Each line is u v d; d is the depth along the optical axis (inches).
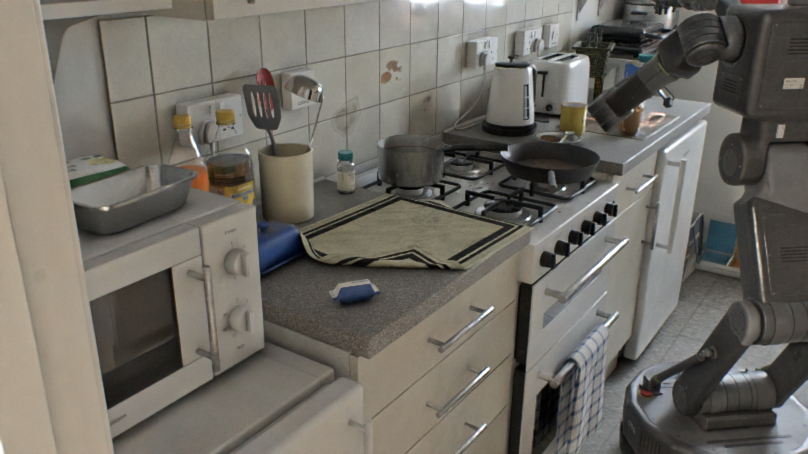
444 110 94.69
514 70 91.89
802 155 71.54
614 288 95.14
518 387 73.49
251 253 46.49
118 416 40.57
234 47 63.58
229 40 62.95
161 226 42.28
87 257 38.29
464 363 62.21
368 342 47.27
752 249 70.82
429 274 56.18
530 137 93.81
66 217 17.71
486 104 103.78
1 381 16.72
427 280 55.21
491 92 94.48
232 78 64.19
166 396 43.17
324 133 75.98
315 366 48.58
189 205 45.52
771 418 81.57
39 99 16.53
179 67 59.30
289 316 50.78
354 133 80.15
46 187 17.12
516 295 69.78
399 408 54.51
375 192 73.57
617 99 77.23
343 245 61.05
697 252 143.14
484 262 58.83
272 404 44.65
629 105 76.63
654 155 97.18
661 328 122.16
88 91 53.46
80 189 42.37
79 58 52.34
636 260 101.17
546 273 71.56
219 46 62.20
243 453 40.70
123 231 41.52
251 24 64.60
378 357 50.48
